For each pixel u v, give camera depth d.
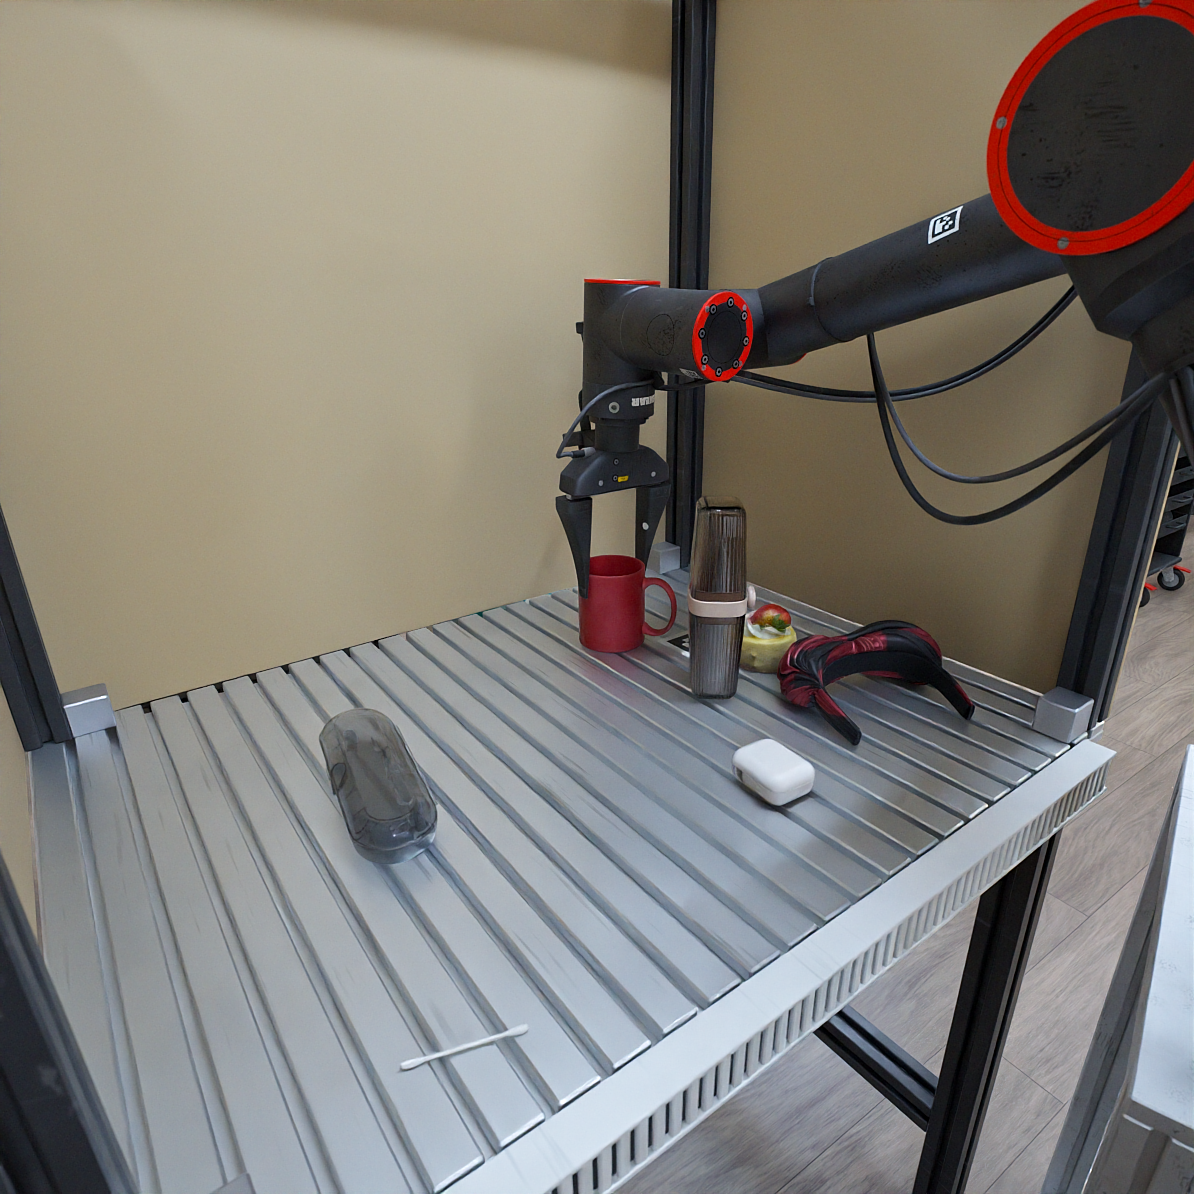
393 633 0.986
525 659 0.919
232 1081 0.430
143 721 0.796
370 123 0.794
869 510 0.946
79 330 0.702
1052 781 0.685
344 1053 0.446
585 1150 0.396
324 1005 0.490
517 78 0.869
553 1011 0.485
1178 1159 0.428
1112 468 0.682
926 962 1.517
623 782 0.689
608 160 0.967
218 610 0.850
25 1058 0.240
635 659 0.916
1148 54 0.357
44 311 0.683
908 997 1.443
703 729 0.780
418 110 0.818
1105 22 0.367
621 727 0.775
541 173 0.920
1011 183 0.417
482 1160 0.391
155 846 0.615
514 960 0.522
